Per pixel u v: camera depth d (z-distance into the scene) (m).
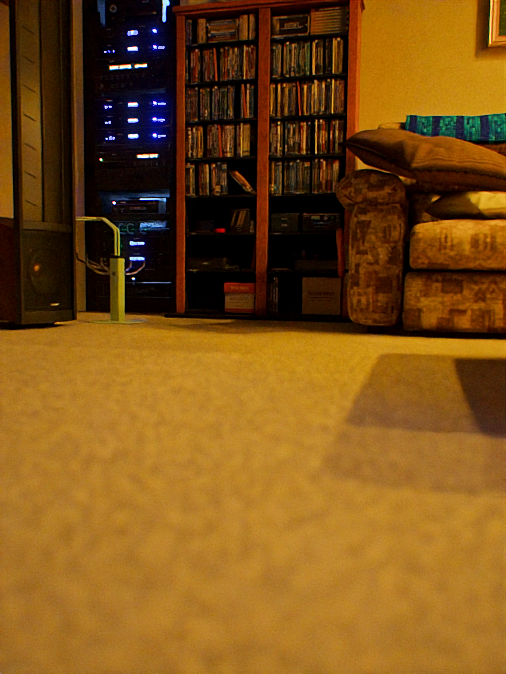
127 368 1.574
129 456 0.816
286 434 0.938
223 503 0.652
